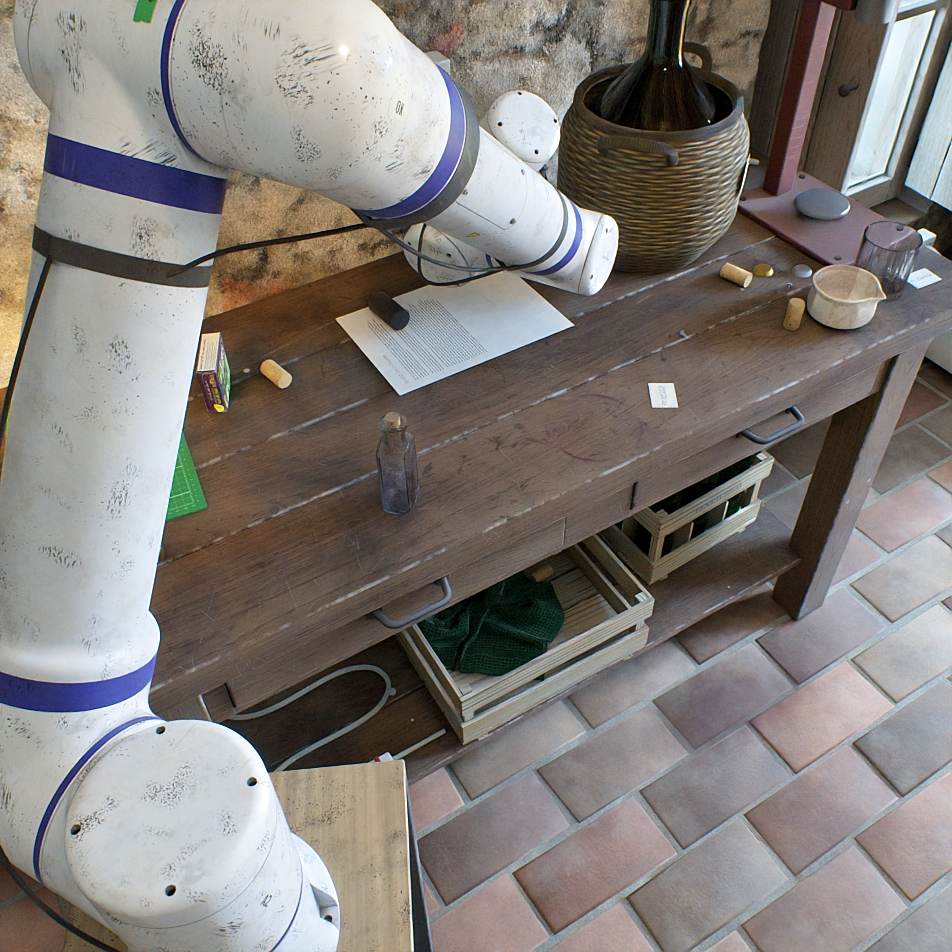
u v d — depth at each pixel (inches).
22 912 65.46
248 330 56.27
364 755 65.50
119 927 27.97
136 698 31.99
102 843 27.82
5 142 46.00
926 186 91.63
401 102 24.50
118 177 25.90
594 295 58.08
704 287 58.45
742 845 67.72
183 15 23.87
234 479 47.64
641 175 53.21
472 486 47.00
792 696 76.02
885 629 80.55
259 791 28.92
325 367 53.71
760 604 82.40
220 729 30.41
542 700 67.66
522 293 58.22
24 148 46.53
